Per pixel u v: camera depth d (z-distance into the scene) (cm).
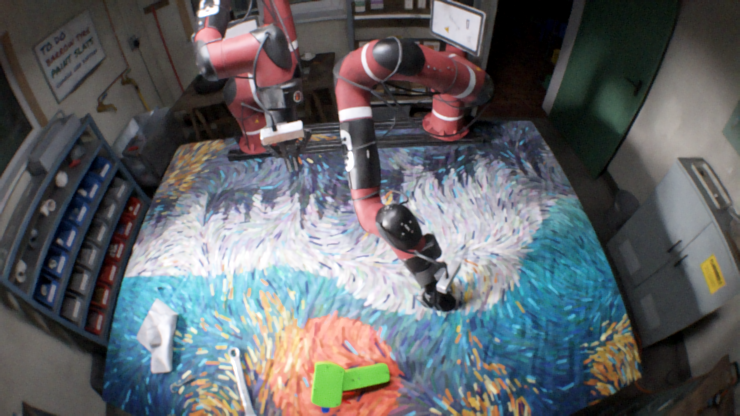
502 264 89.5
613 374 59.9
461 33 90.3
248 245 96.0
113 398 53.1
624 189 202.2
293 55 91.1
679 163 108.3
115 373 59.5
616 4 148.1
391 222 66.3
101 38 124.8
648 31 127.5
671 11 98.8
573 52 220.8
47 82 82.9
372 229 73.3
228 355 71.1
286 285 86.7
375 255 93.4
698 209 94.4
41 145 82.9
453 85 75.0
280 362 71.0
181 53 203.0
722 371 40.1
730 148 84.4
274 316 80.0
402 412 62.4
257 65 53.2
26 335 54.8
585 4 182.6
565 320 74.9
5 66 47.8
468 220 101.1
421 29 214.8
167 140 173.7
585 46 202.3
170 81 221.5
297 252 94.4
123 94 162.5
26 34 53.8
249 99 96.2
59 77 92.5
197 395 61.5
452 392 65.2
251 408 60.8
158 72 205.9
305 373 69.4
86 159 110.4
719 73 81.4
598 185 225.0
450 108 113.6
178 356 68.6
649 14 120.0
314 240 97.3
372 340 75.8
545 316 76.7
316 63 209.5
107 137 149.0
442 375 68.5
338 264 91.5
